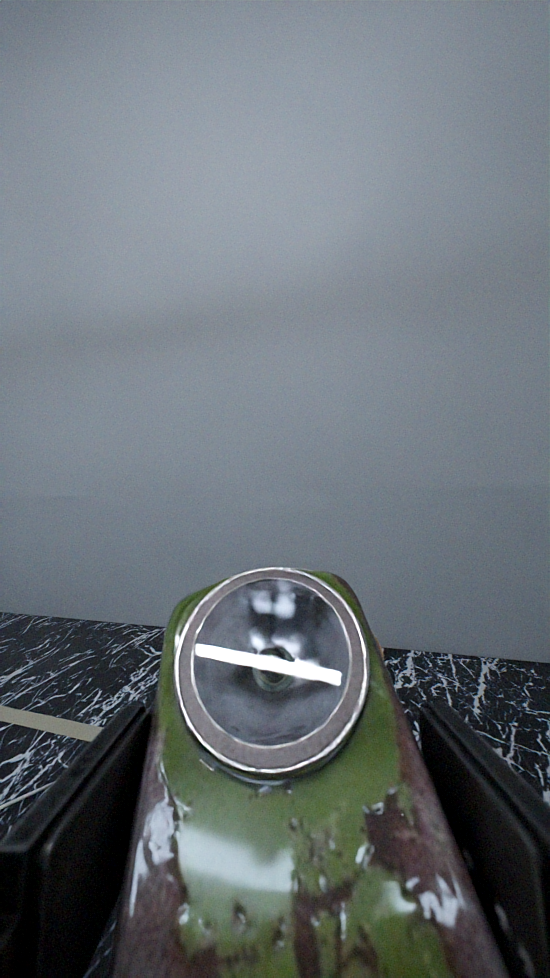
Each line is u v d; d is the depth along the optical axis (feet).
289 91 1.211
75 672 1.544
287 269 1.334
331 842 0.197
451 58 1.087
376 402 1.357
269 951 0.168
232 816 0.208
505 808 0.165
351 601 0.326
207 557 1.705
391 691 0.261
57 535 1.918
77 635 1.844
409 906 0.177
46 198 1.516
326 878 0.186
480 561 1.387
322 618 0.316
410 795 0.211
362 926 0.173
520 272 1.157
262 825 0.205
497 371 1.234
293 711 0.268
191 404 1.553
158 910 0.181
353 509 1.471
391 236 1.227
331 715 0.236
